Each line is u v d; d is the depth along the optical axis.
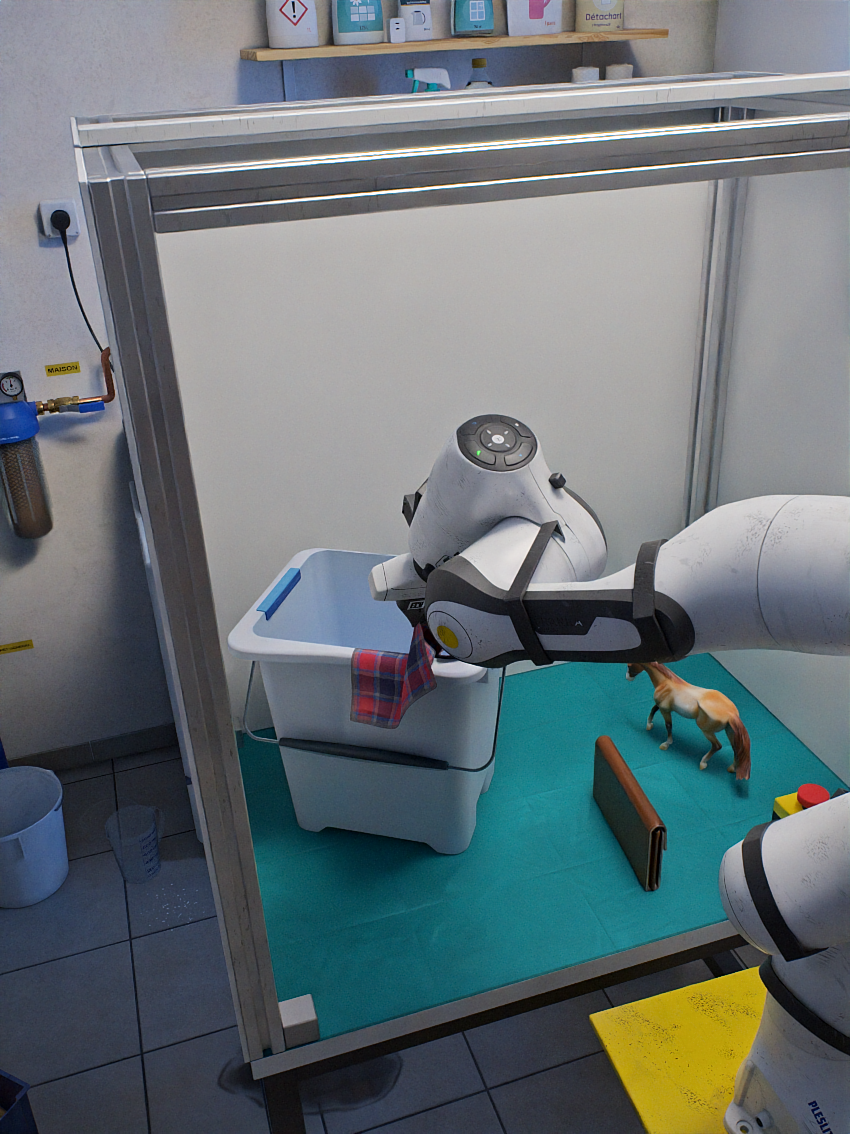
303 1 2.077
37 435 2.417
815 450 1.439
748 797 1.493
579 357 1.563
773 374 1.501
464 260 1.443
